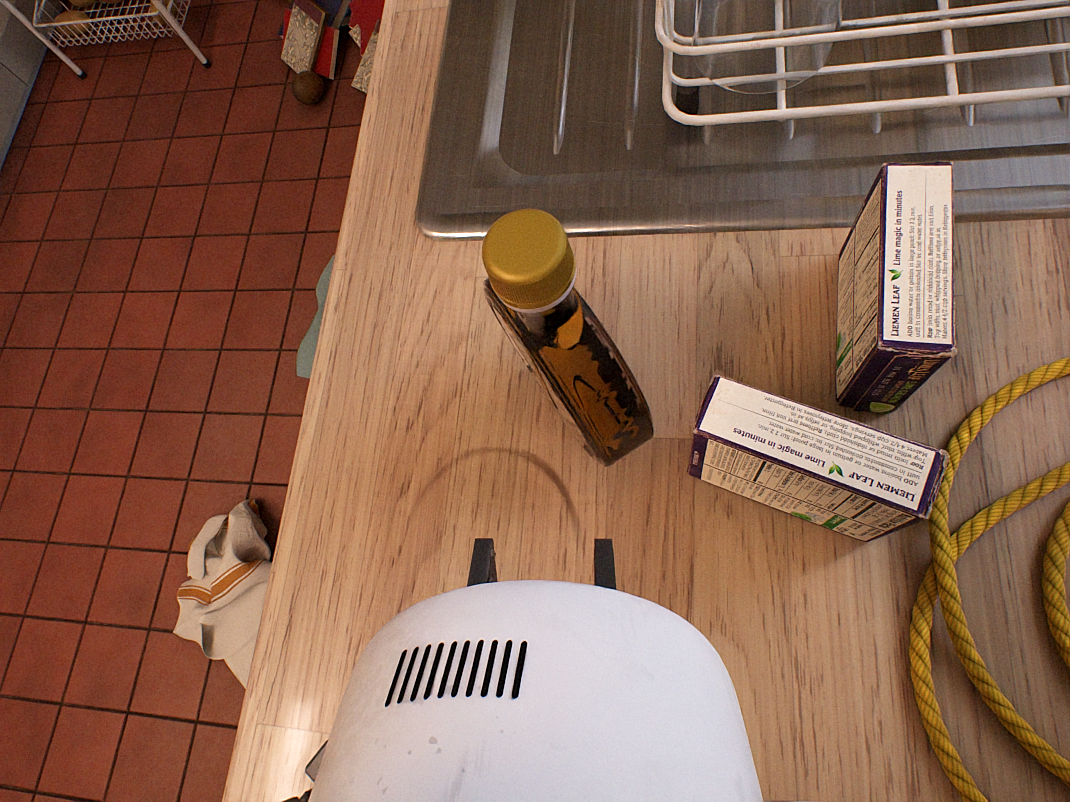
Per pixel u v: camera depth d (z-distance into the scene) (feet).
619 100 1.369
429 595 1.109
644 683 0.349
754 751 0.944
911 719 0.919
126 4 6.612
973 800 0.860
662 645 0.376
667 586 1.037
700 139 1.299
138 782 4.132
